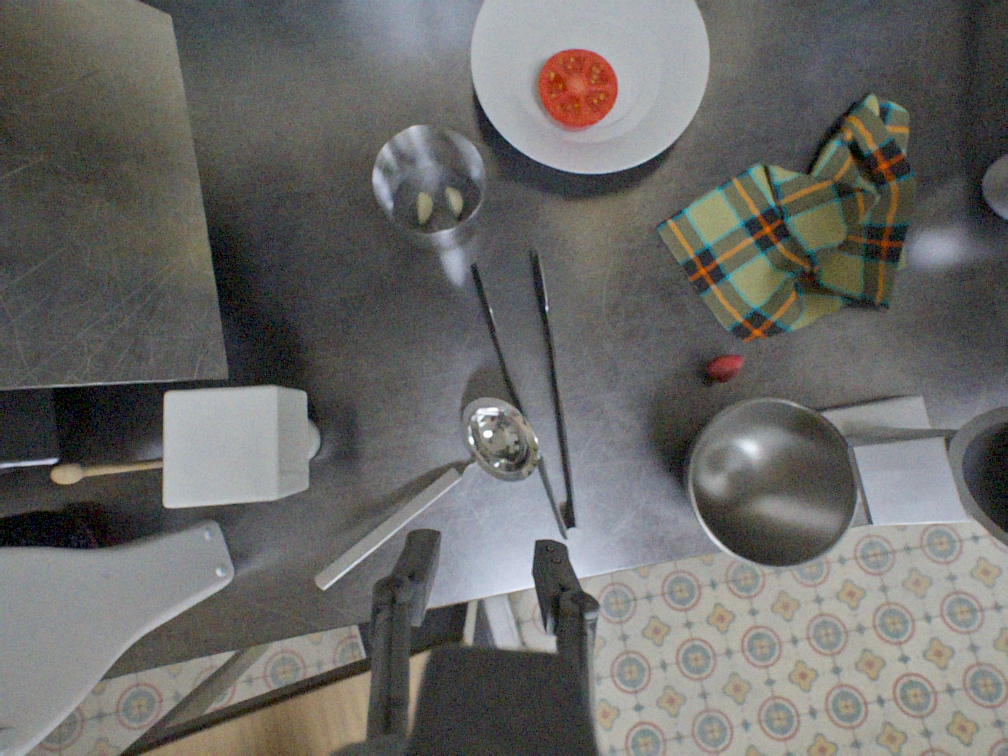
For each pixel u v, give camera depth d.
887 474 0.251
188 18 0.371
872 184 0.373
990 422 0.220
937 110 0.382
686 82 0.360
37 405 0.300
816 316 0.352
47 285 0.237
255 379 0.349
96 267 0.251
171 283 0.272
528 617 1.209
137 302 0.260
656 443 0.353
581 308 0.360
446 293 0.358
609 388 0.356
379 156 0.320
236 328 0.352
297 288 0.356
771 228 0.369
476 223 0.343
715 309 0.362
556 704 0.051
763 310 0.356
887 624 1.234
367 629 0.955
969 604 1.244
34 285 0.234
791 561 0.293
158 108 0.286
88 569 0.235
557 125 0.350
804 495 0.326
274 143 0.365
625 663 1.206
